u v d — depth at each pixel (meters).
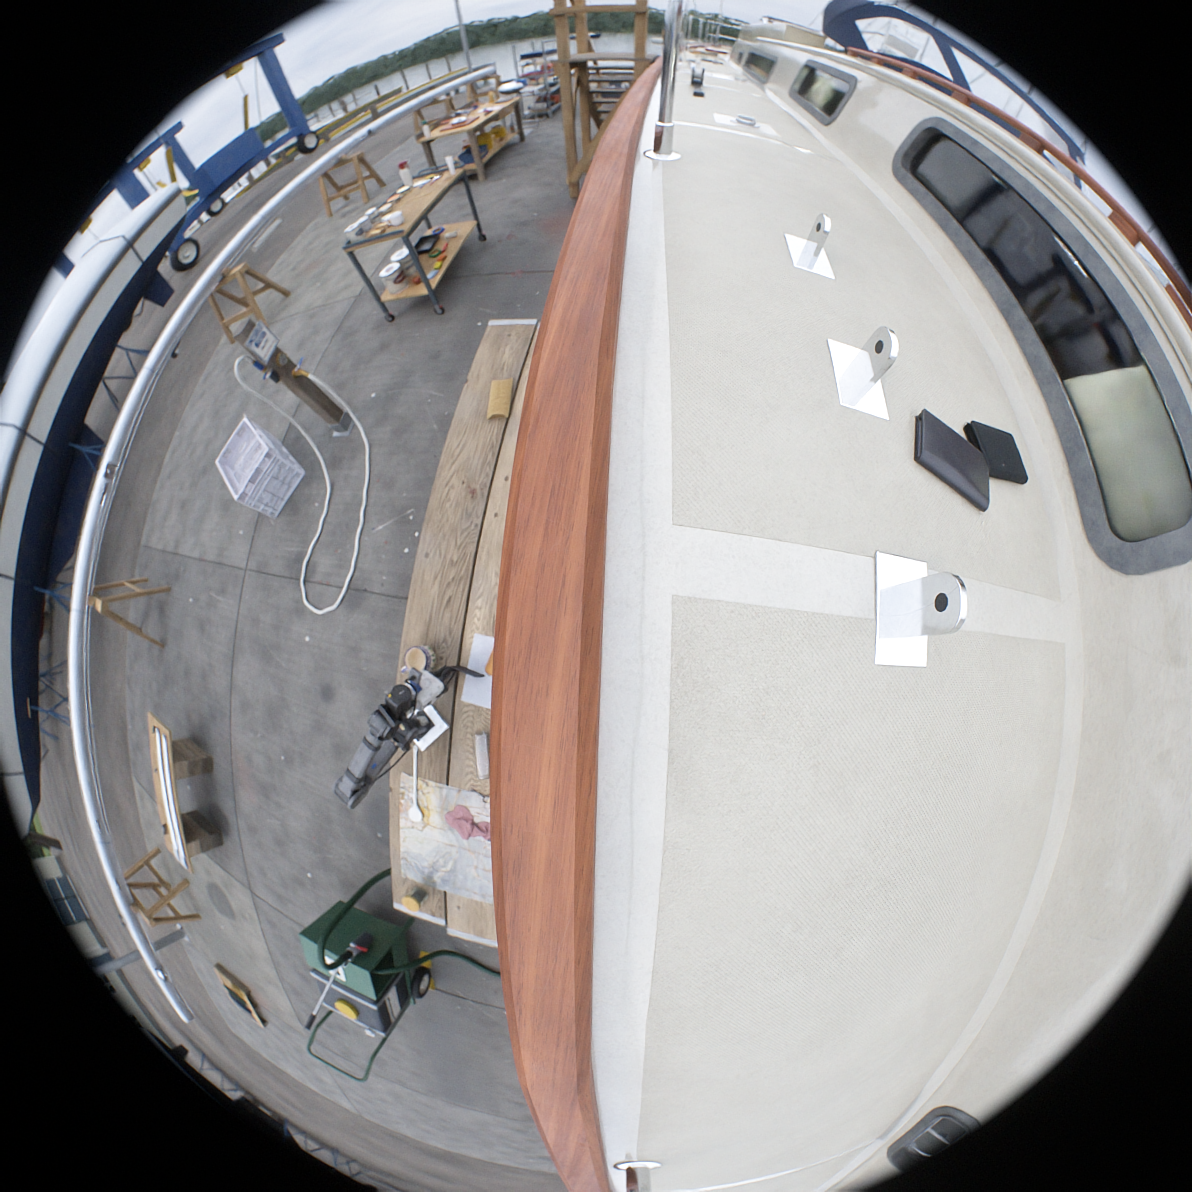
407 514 2.004
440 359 2.193
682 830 0.225
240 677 1.825
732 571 0.261
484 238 2.411
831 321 0.317
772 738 0.238
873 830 0.220
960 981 0.162
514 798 0.186
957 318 0.342
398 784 1.161
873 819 0.222
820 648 0.250
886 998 0.173
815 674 0.246
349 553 1.967
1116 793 0.132
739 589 0.259
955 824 0.216
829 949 0.197
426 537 1.312
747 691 0.244
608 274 0.263
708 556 0.263
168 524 2.032
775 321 0.312
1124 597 0.182
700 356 0.299
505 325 1.482
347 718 1.807
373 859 1.659
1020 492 0.283
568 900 0.174
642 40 0.812
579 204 0.299
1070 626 0.252
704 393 0.290
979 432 0.276
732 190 0.382
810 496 0.273
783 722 0.240
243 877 1.532
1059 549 0.271
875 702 0.241
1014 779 0.220
